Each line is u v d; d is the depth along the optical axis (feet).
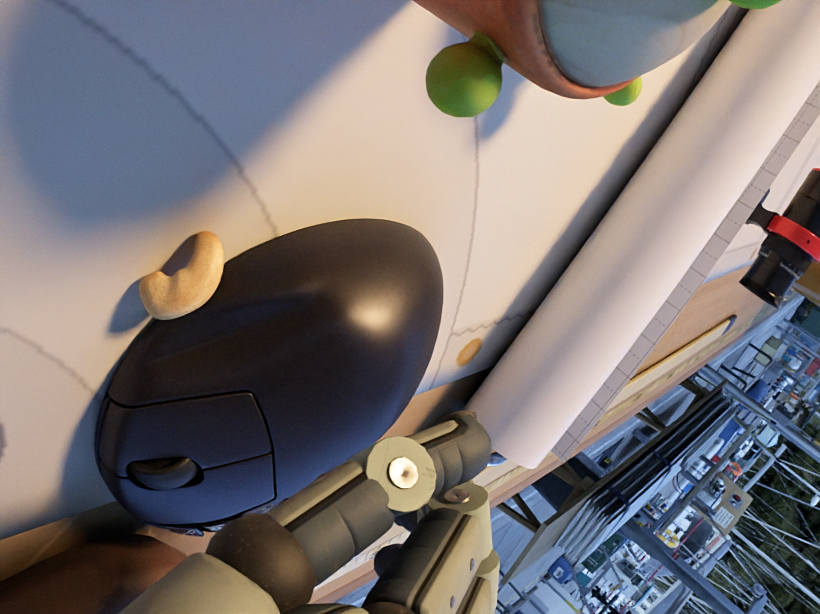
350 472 0.342
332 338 0.582
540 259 1.017
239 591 0.270
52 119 0.383
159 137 0.449
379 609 0.305
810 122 1.091
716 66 0.962
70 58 0.367
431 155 0.682
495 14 0.331
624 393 1.965
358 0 0.494
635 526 14.523
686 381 9.824
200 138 0.475
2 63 0.339
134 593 0.617
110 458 0.556
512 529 14.966
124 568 0.625
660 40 0.343
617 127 0.931
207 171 0.499
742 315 2.992
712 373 12.040
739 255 2.100
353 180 0.625
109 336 0.525
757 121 0.917
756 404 11.490
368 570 1.384
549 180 0.887
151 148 0.450
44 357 0.487
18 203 0.399
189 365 0.550
